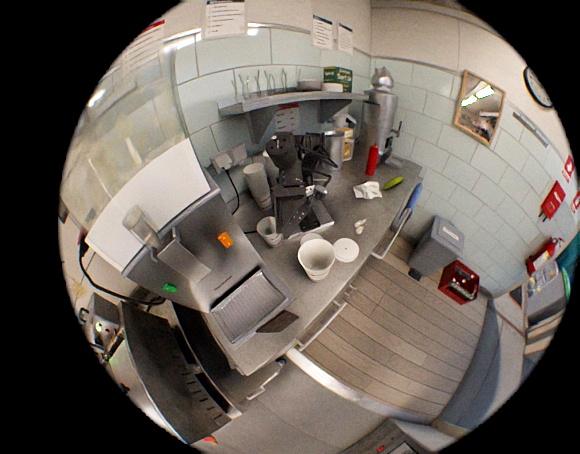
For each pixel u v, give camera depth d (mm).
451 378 442
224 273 311
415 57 429
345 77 491
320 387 657
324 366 791
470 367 422
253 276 397
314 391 630
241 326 310
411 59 460
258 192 542
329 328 1013
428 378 547
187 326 343
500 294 713
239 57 251
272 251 500
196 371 195
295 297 382
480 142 511
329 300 392
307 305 383
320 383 684
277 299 372
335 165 537
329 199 674
